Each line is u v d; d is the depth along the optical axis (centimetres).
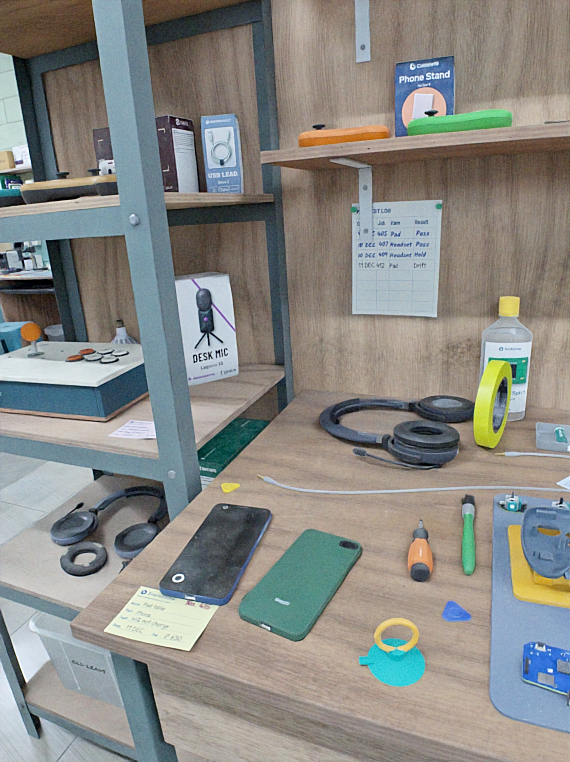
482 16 69.1
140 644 41.5
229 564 49.4
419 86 70.5
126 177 53.6
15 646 134.2
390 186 81.4
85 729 98.5
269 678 37.8
